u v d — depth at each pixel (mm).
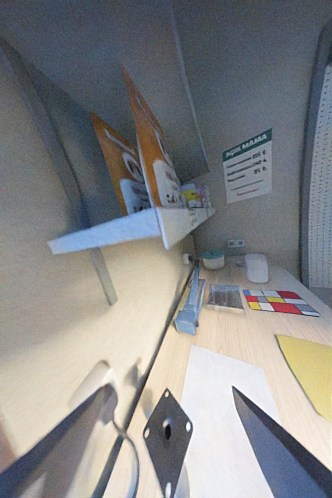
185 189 376
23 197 218
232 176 1007
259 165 922
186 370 389
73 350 255
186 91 323
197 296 652
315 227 871
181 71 282
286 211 929
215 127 974
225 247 1187
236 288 674
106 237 142
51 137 246
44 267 229
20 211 213
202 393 337
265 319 489
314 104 746
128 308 393
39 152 247
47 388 222
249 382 339
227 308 551
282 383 329
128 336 381
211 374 367
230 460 259
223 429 286
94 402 70
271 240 1016
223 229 1149
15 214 208
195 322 492
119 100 317
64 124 295
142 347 430
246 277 773
